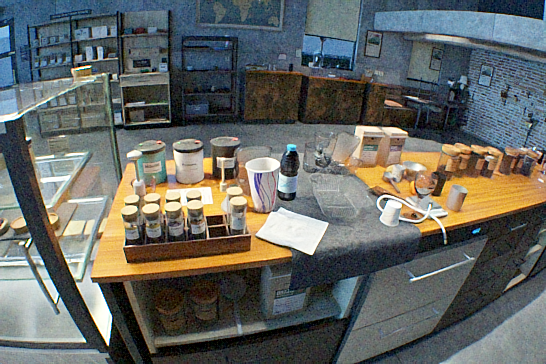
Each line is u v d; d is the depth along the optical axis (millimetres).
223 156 906
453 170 1065
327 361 1041
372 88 5189
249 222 742
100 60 3749
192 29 4229
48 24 3275
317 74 5222
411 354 1289
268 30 4554
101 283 555
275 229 711
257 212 787
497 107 5469
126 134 4166
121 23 3804
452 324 1448
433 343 1340
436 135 5673
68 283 507
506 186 1118
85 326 578
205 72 4281
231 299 900
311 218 769
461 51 5782
